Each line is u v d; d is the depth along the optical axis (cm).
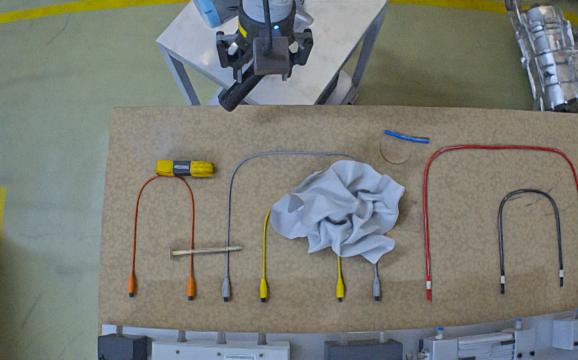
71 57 182.4
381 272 72.8
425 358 62.3
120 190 76.9
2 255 160.7
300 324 70.9
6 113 176.5
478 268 72.5
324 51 101.1
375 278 71.8
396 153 77.9
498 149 77.9
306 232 71.0
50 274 159.0
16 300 156.1
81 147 171.8
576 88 150.3
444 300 71.3
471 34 182.6
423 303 71.3
